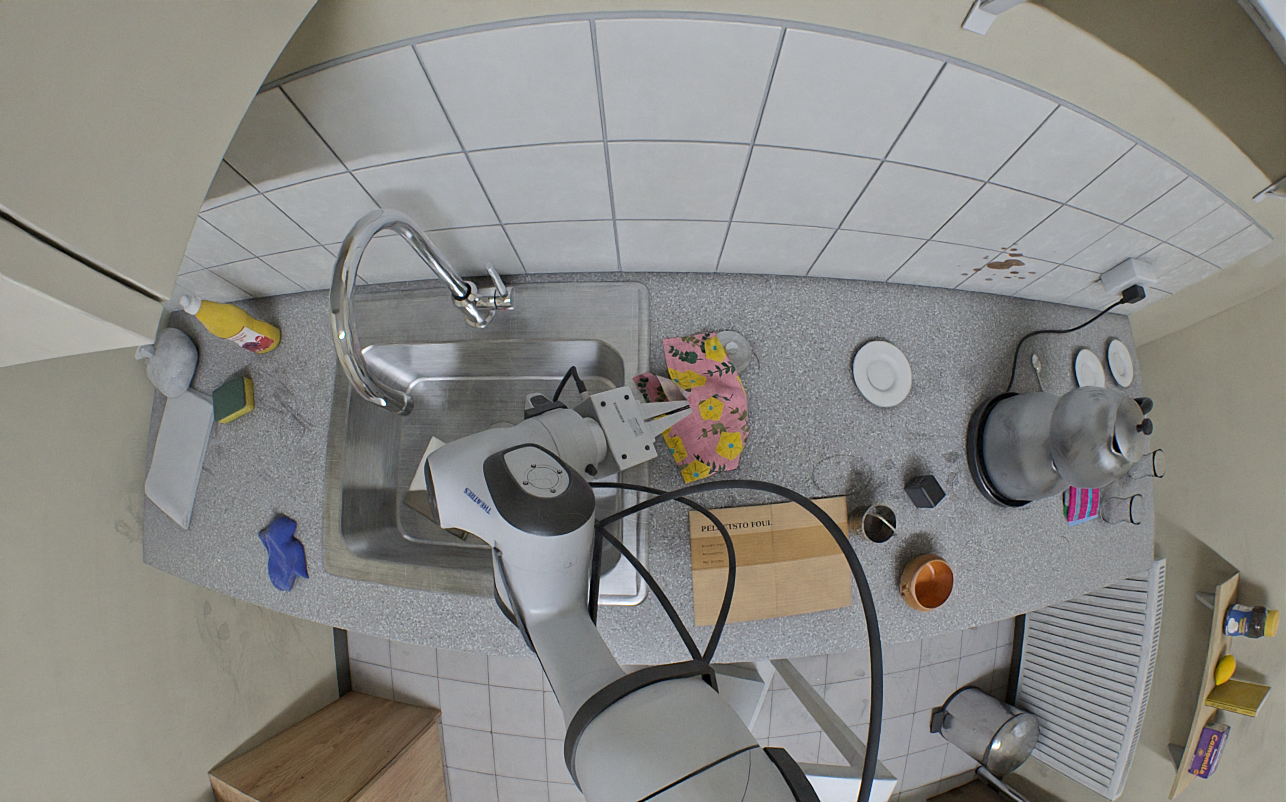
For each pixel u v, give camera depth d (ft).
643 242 2.064
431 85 1.096
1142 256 1.551
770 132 1.326
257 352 2.280
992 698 3.886
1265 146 0.498
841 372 2.247
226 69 0.424
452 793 4.230
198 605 2.526
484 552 2.517
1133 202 1.197
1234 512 1.675
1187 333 2.313
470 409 2.800
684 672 0.833
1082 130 0.964
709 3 0.887
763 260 2.202
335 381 2.260
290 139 1.176
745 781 0.601
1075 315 2.316
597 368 2.692
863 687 4.501
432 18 0.877
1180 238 1.279
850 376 2.242
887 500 2.106
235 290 2.245
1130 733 1.992
